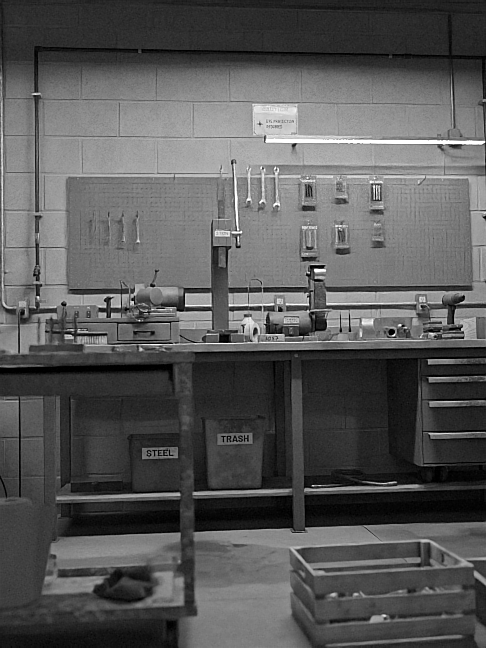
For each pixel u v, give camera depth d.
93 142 4.393
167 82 4.450
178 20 4.472
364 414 4.469
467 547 3.363
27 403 4.293
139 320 3.751
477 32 4.641
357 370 4.476
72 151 4.381
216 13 4.495
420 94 4.589
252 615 2.514
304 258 4.452
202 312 4.408
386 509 4.248
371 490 3.824
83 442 4.316
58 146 4.375
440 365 3.833
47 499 3.617
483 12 4.609
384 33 4.588
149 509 4.330
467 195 4.562
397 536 3.596
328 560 2.536
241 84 4.489
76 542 3.593
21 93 4.368
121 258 4.353
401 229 4.514
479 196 4.597
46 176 4.360
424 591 2.445
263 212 4.442
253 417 4.122
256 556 3.274
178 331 3.780
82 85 4.402
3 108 4.355
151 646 2.254
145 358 2.133
